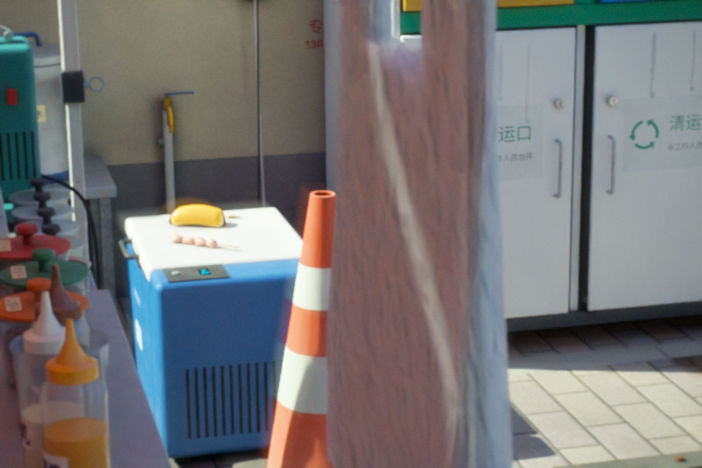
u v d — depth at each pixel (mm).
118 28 4784
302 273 3106
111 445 1649
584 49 4293
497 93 4226
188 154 4930
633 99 4322
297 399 3133
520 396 4150
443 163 708
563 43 4235
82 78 2971
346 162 878
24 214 2478
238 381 3710
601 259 4419
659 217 4430
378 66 791
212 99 4905
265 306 3681
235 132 4948
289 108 4971
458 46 677
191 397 3693
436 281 731
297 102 4972
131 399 1773
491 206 693
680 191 4425
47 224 2315
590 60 4366
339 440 917
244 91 4923
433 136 715
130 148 4882
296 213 5057
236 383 3711
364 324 842
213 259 3795
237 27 4869
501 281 693
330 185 4958
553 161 4312
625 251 4431
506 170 4285
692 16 4322
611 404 4090
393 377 808
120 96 4836
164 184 4931
